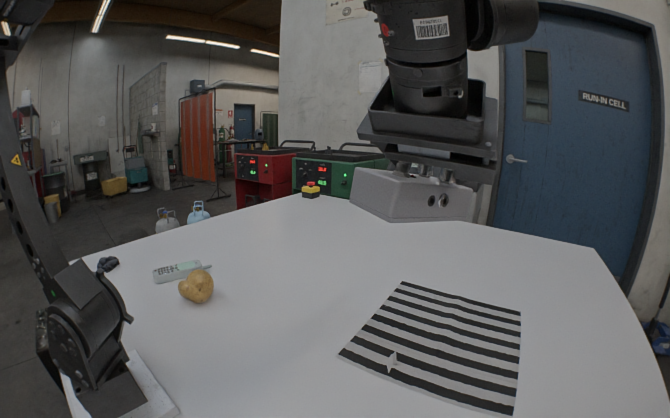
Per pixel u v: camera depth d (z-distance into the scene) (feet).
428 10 0.375
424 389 1.068
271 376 1.171
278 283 2.038
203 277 1.682
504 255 2.463
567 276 1.916
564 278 1.892
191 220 7.635
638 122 3.260
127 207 12.532
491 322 1.501
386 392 1.082
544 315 1.468
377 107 0.667
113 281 1.795
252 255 2.487
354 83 7.271
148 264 2.152
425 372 1.178
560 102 4.576
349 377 1.184
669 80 2.034
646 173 3.352
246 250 2.585
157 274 1.871
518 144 5.504
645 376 0.592
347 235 3.031
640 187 3.535
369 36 6.622
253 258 2.428
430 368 1.203
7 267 4.852
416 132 0.600
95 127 17.420
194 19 20.654
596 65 3.666
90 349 0.576
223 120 28.690
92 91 16.290
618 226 4.099
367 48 6.759
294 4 7.765
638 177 3.540
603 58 3.470
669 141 2.473
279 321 1.602
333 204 4.269
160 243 2.616
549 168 5.129
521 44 4.760
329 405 1.018
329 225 3.337
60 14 10.195
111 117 18.478
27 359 2.404
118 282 1.796
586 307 1.427
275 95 34.112
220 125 28.521
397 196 0.653
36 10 0.384
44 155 13.195
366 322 1.610
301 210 3.927
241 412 0.942
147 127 16.941
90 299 0.644
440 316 1.623
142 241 2.627
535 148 5.255
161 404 0.839
